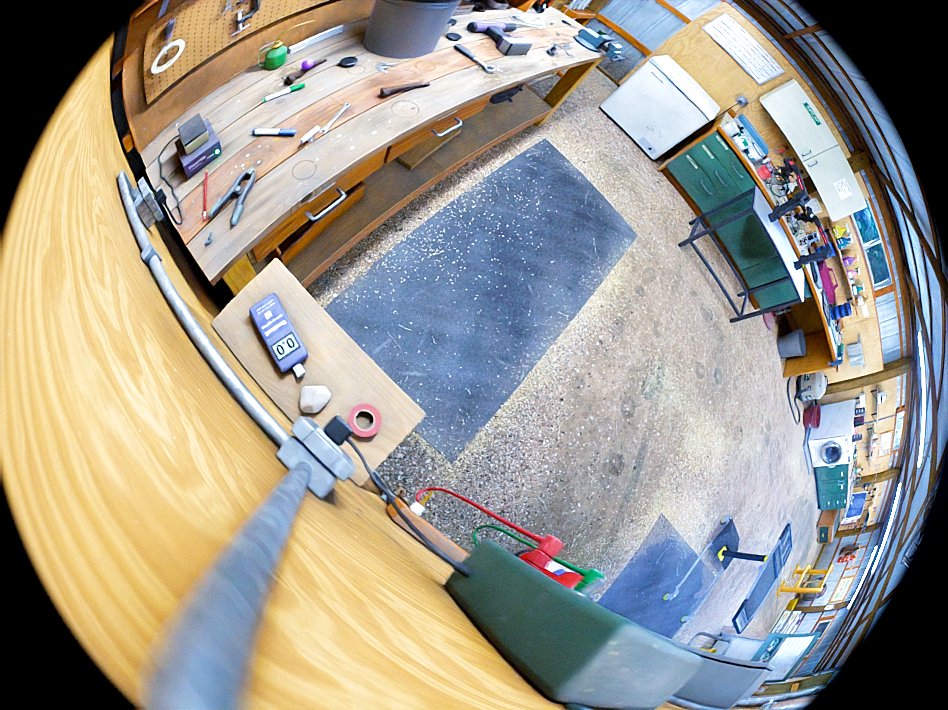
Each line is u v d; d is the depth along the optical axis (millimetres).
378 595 209
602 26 2183
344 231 1500
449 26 1008
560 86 1827
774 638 1421
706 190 2305
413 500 1669
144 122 519
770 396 2752
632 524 2027
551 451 1917
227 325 677
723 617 2314
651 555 2049
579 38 1295
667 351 2280
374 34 843
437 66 999
